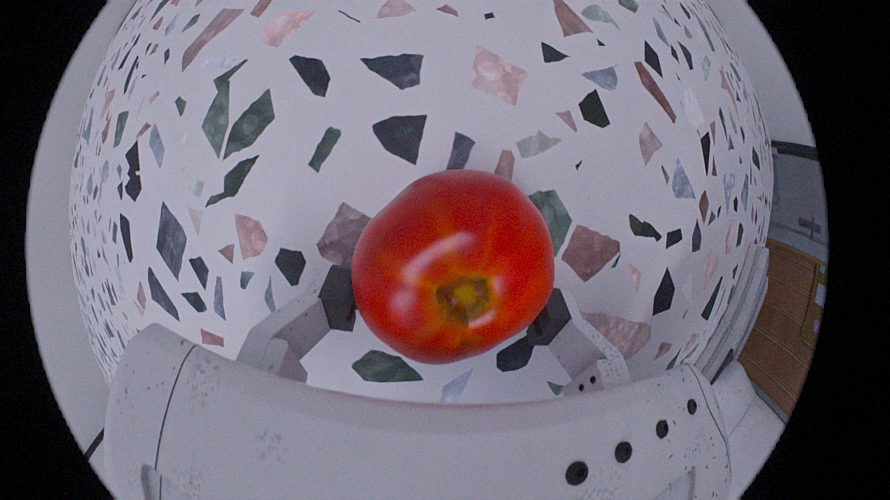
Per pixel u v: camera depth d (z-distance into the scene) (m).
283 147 0.100
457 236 0.056
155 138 0.090
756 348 0.434
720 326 0.141
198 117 0.092
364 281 0.062
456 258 0.057
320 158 0.103
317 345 0.124
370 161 0.104
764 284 0.102
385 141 0.102
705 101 0.091
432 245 0.057
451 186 0.062
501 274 0.058
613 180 0.108
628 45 0.087
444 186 0.062
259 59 0.088
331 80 0.094
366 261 0.063
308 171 0.104
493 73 0.096
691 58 0.081
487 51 0.093
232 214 0.106
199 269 0.113
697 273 0.125
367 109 0.098
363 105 0.098
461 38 0.091
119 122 0.078
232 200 0.105
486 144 0.103
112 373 0.161
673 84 0.091
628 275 0.121
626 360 0.138
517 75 0.096
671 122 0.098
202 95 0.089
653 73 0.090
